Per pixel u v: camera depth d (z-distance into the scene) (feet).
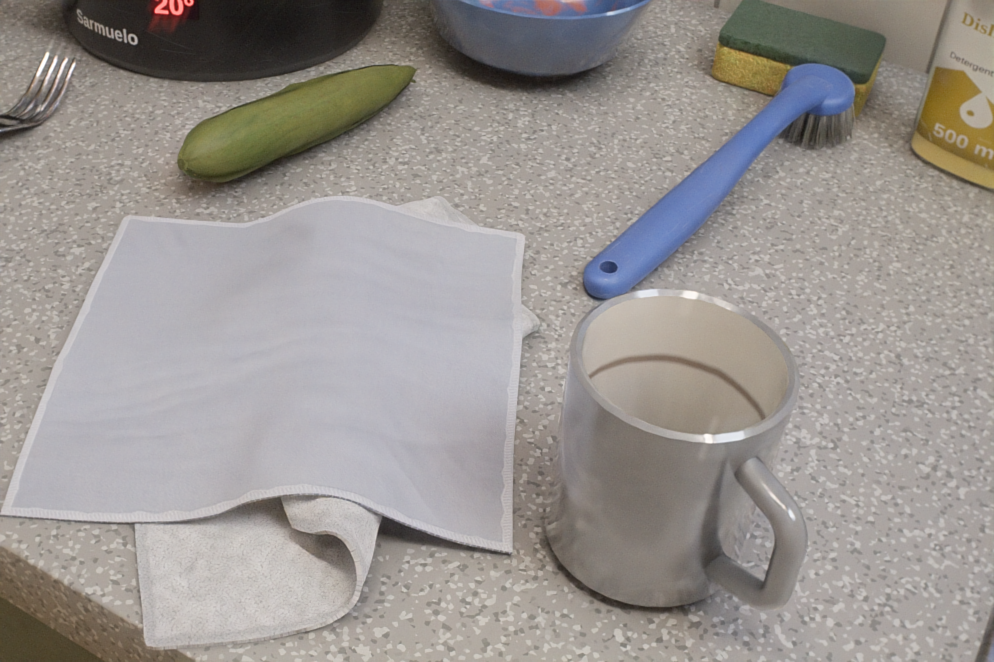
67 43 2.586
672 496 1.401
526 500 1.682
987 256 2.150
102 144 2.296
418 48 2.616
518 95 2.485
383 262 1.967
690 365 1.590
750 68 2.515
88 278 1.998
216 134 2.096
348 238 1.980
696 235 2.153
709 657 1.500
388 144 2.328
